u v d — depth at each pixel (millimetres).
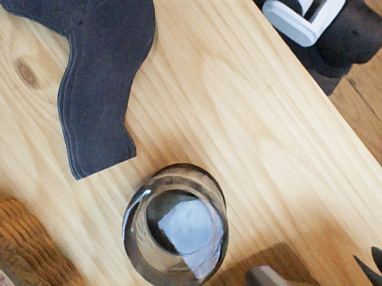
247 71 255
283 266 262
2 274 232
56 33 267
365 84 1081
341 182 254
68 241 277
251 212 261
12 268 210
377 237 254
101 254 275
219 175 262
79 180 273
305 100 252
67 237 277
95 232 274
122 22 239
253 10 252
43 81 270
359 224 254
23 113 274
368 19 734
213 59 257
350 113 1091
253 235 262
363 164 251
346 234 256
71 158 251
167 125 263
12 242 222
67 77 248
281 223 260
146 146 266
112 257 274
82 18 243
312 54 910
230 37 254
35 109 272
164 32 259
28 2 249
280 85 253
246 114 257
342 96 1090
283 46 251
